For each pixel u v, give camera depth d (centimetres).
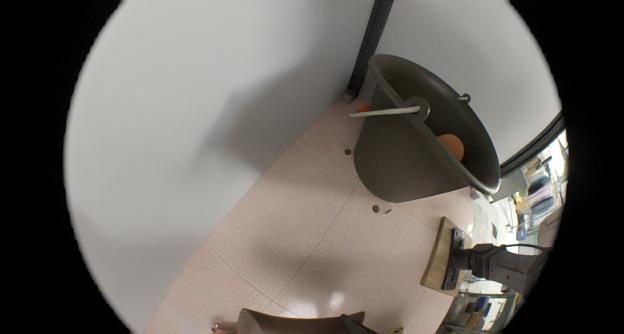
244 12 7.2
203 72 8.5
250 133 19.9
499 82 12.7
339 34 20.9
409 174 17.9
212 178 17.3
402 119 14.3
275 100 20.2
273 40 12.3
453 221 29.9
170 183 10.7
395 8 19.5
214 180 17.9
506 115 15.4
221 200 21.8
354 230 27.6
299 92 24.3
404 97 29.9
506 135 17.9
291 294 19.8
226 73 10.7
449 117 25.0
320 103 35.6
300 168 33.1
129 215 5.7
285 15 10.5
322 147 36.7
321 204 29.6
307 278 21.8
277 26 11.1
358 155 30.9
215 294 16.5
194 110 10.0
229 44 8.7
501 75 11.0
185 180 12.8
